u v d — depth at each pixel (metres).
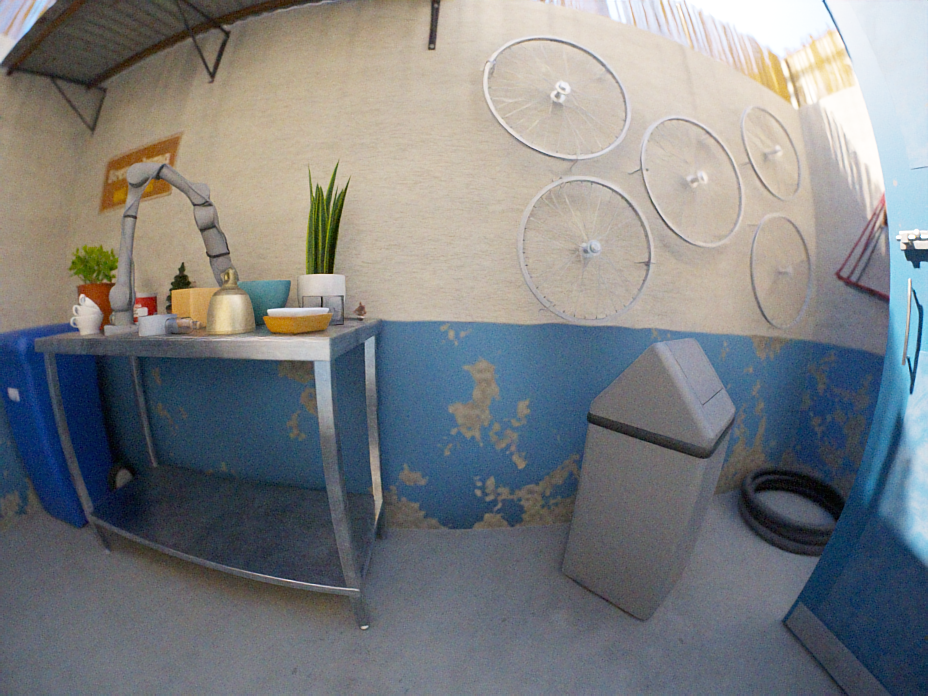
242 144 0.982
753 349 1.291
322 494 1.163
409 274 1.128
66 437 0.605
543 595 0.941
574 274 1.170
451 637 0.773
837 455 1.084
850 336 1.055
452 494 1.276
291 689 0.511
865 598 0.314
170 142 0.926
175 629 0.547
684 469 0.705
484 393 1.216
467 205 1.103
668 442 0.735
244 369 1.131
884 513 0.356
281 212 1.050
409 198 1.083
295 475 1.216
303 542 0.881
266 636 0.658
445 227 1.110
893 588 0.241
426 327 1.162
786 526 0.909
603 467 0.899
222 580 0.817
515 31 0.982
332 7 0.891
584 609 0.863
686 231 1.173
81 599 0.428
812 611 0.473
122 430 1.116
